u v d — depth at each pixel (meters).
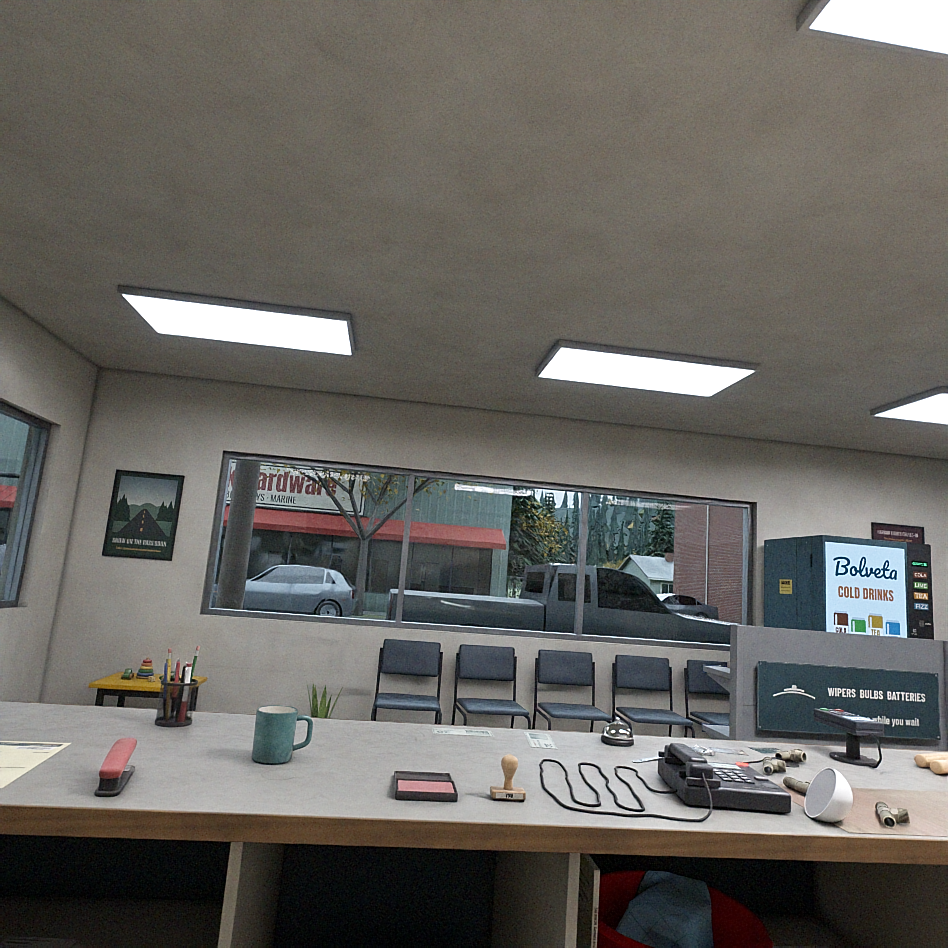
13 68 1.949
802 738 2.981
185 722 1.523
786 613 5.050
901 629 4.687
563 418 5.454
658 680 5.066
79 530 4.847
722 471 5.560
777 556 5.239
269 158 2.284
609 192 2.324
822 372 3.931
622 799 1.240
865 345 3.482
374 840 1.037
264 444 5.113
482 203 2.454
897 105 1.823
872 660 3.081
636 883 1.583
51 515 4.554
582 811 1.150
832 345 3.517
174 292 3.499
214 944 1.395
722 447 5.594
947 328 3.200
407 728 1.678
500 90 1.883
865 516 5.663
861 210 2.313
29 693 4.494
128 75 1.940
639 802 1.222
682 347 3.712
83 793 1.053
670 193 2.302
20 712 1.531
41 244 3.070
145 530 4.902
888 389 4.138
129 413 5.020
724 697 5.263
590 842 1.078
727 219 2.432
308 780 1.206
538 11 1.615
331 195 2.479
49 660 4.688
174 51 1.834
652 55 1.719
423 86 1.892
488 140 2.101
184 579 4.886
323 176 2.363
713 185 2.239
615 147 2.086
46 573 4.563
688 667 5.140
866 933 1.562
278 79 1.909
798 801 1.311
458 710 4.638
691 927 1.367
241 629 4.882
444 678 5.012
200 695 4.777
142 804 1.026
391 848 1.643
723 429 5.420
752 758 1.648
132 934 1.408
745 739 2.948
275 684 4.853
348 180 2.376
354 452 5.192
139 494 4.936
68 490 4.757
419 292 3.265
